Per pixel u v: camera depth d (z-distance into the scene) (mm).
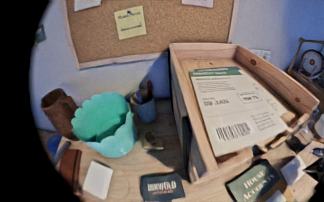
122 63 342
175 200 165
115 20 249
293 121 160
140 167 225
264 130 146
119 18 249
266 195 150
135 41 307
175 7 284
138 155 254
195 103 197
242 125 155
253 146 285
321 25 519
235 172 232
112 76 355
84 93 344
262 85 263
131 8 246
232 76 280
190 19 318
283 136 206
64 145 166
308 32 516
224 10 325
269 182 180
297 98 179
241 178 205
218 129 149
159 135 323
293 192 135
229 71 302
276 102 205
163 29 314
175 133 336
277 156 255
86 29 223
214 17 333
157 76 415
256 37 434
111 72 345
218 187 198
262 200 140
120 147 218
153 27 301
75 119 190
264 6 351
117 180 174
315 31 535
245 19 372
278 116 169
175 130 346
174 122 373
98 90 363
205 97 206
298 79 564
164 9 279
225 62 364
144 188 167
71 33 202
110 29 258
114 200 124
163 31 318
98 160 201
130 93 421
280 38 475
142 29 291
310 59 503
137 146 277
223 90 228
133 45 312
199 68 312
